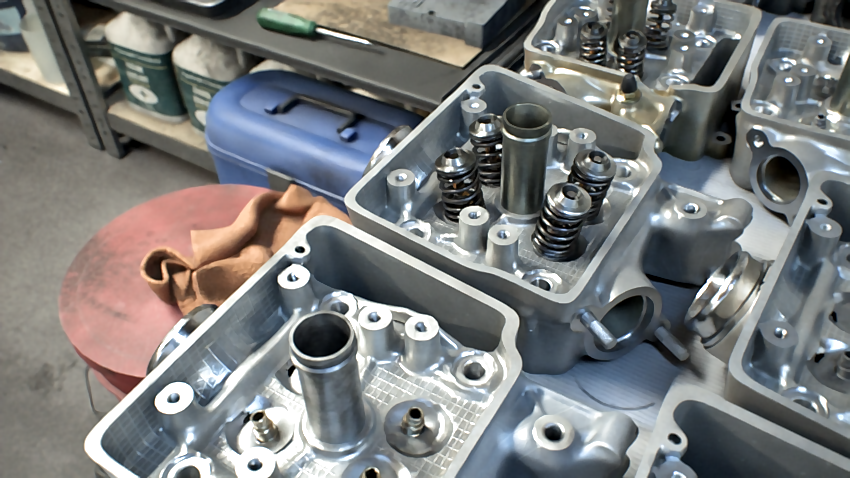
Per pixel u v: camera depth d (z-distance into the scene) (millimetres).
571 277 449
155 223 997
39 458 1321
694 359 481
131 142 1975
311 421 364
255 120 1206
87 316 885
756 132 559
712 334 426
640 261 468
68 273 940
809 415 348
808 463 343
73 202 1810
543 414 386
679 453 334
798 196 544
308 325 346
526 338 456
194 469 366
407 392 395
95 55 2004
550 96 547
